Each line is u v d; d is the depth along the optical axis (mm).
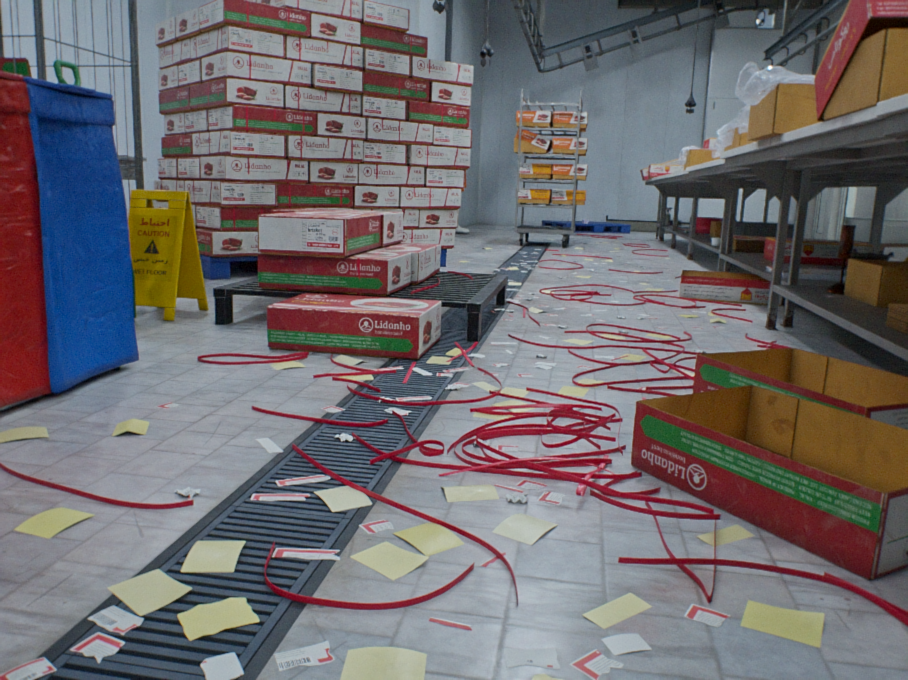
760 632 1104
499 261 6817
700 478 1579
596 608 1150
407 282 3549
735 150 3296
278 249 3239
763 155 2850
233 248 4897
